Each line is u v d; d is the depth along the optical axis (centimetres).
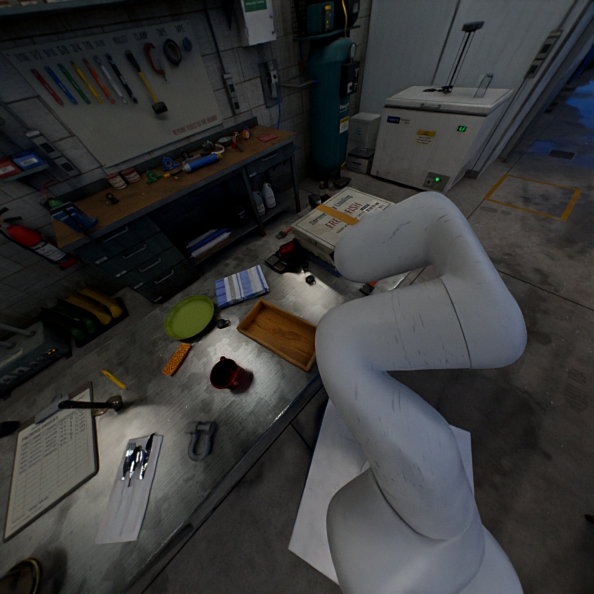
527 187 235.6
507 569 18.7
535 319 146.1
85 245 128.1
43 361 164.4
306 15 177.7
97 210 140.3
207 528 103.9
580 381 121.5
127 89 138.3
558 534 89.9
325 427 51.6
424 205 18.2
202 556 98.6
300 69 210.9
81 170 147.6
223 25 155.8
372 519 16.8
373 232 20.9
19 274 155.8
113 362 69.9
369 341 17.0
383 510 17.1
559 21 158.5
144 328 76.8
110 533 44.5
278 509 104.9
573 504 94.4
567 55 200.7
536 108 232.9
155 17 132.1
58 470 52.8
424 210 18.1
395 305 16.6
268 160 183.7
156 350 70.6
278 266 86.1
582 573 83.5
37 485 51.4
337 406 16.5
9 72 109.6
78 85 125.9
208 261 225.8
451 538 14.9
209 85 169.2
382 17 225.7
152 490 48.6
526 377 126.0
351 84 195.9
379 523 16.5
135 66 134.2
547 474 100.9
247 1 148.5
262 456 118.5
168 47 142.2
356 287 76.2
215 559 97.5
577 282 159.0
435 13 198.3
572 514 92.7
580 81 418.3
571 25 156.3
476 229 205.7
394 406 15.2
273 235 100.7
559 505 94.7
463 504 14.7
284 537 99.0
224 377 62.1
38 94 119.0
